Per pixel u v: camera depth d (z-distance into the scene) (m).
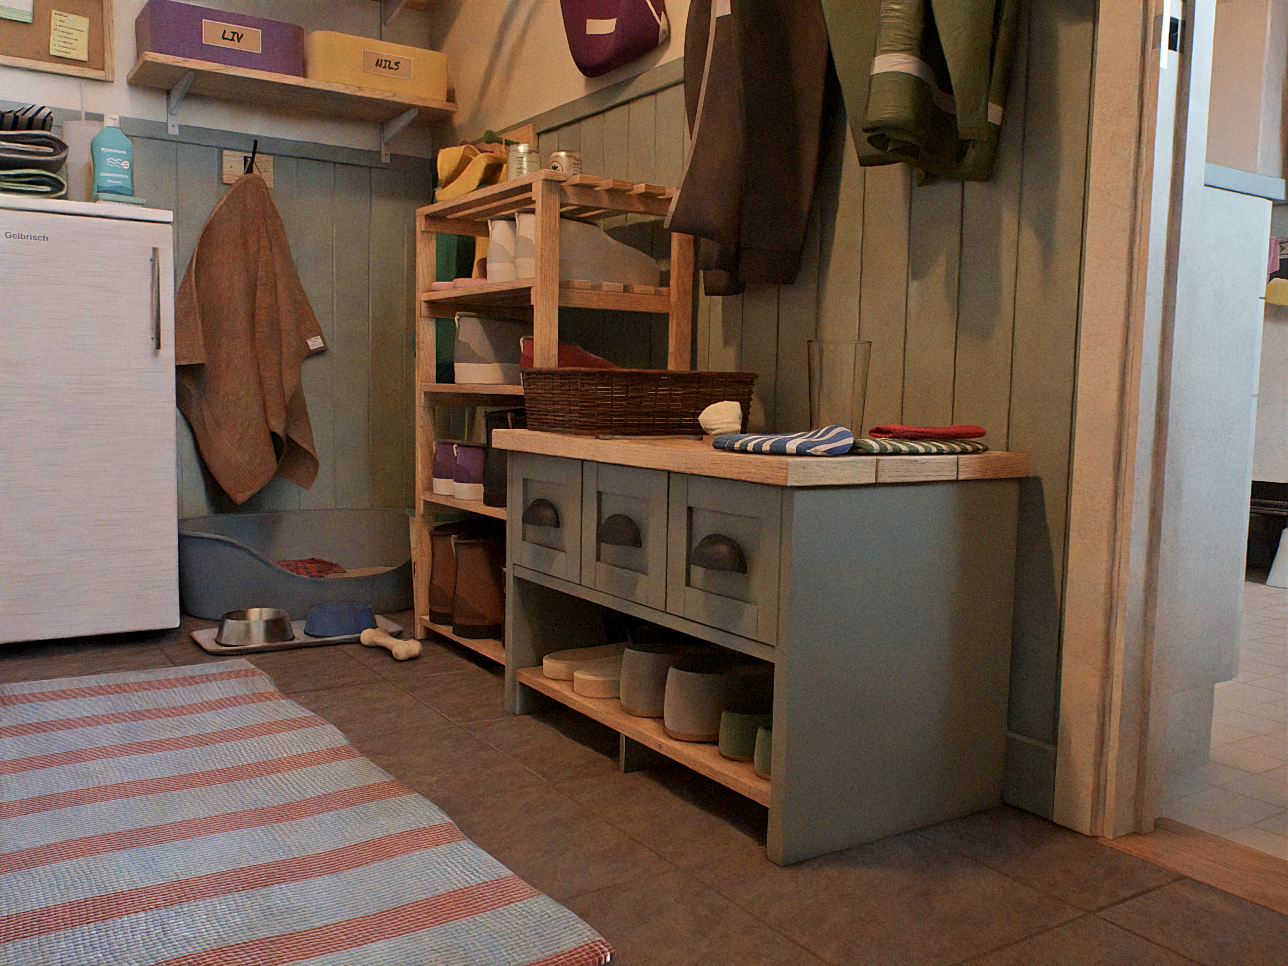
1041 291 1.418
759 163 1.664
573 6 2.170
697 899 1.184
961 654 1.401
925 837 1.365
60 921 1.094
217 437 2.676
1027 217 1.432
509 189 1.936
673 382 1.710
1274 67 3.445
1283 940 1.122
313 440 2.883
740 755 1.400
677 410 1.726
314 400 2.917
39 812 1.365
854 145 1.545
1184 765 1.625
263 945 1.057
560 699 1.708
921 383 1.591
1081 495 1.365
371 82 2.679
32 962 1.017
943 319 1.554
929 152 1.486
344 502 2.984
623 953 1.067
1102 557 1.344
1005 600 1.438
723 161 1.659
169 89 2.642
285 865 1.231
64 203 2.072
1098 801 1.371
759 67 1.646
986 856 1.311
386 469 3.039
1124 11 1.297
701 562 1.329
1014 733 1.467
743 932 1.114
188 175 2.704
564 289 1.896
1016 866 1.285
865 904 1.181
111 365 2.137
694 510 1.399
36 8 2.492
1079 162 1.367
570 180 1.886
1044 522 1.426
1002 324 1.471
